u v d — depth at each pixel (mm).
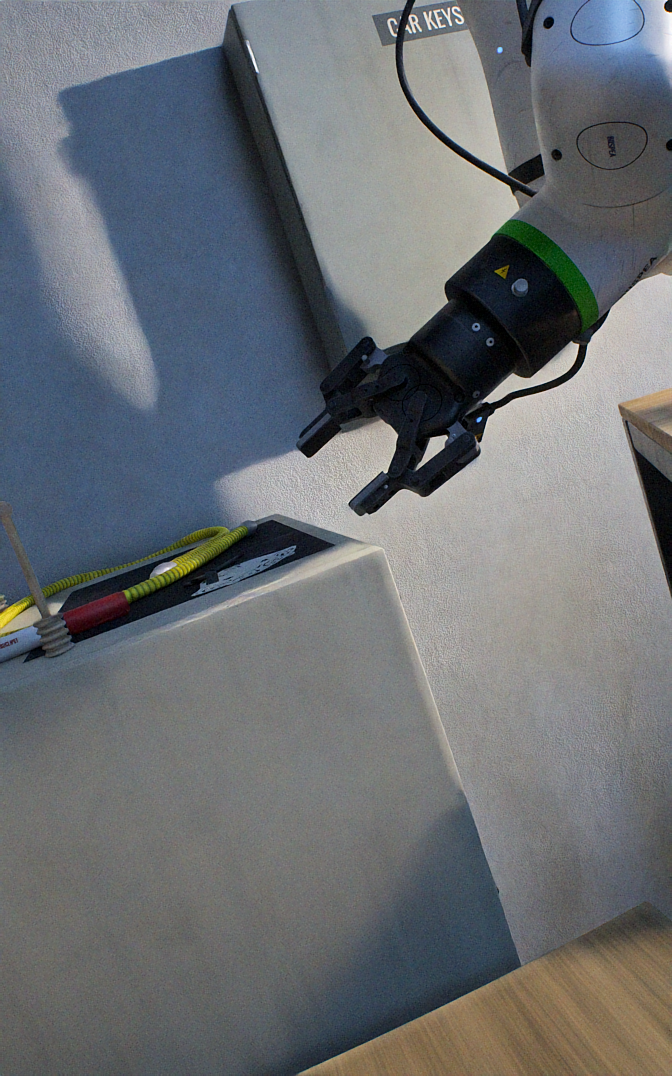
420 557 1063
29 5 899
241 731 507
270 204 984
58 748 481
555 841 1141
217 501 993
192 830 504
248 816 512
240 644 503
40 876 483
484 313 577
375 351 636
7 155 907
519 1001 463
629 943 478
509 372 600
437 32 918
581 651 1130
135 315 955
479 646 1092
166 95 945
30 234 921
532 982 475
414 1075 432
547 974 477
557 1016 441
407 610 1063
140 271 953
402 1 906
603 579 1130
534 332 568
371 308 922
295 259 989
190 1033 512
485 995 477
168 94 946
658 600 1154
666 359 1131
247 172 975
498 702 1104
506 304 561
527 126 746
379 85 907
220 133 964
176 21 941
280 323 997
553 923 1150
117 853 493
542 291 560
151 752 494
